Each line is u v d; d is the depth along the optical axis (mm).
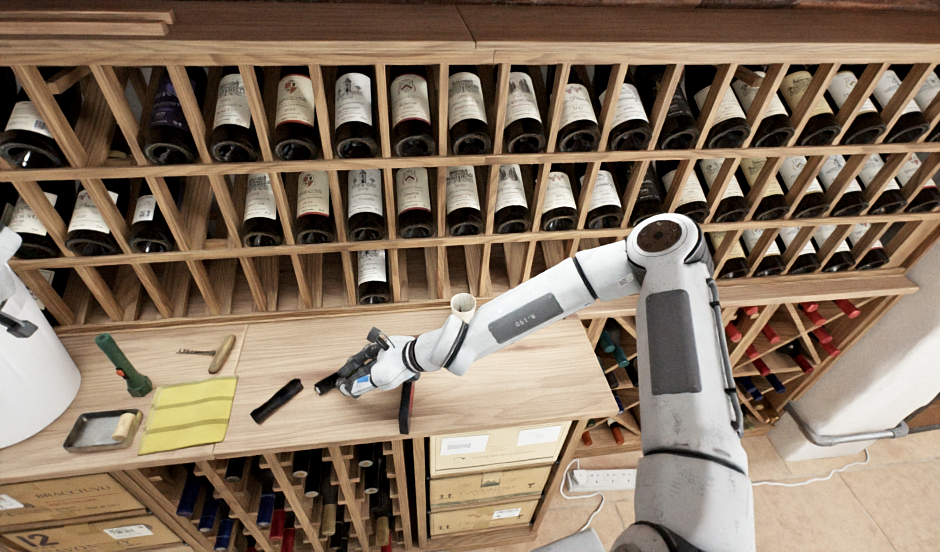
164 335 1021
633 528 417
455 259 1255
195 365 965
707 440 426
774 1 1007
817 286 1235
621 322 1214
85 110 828
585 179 953
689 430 436
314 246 938
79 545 1079
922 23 912
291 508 1100
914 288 1249
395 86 850
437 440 965
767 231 1134
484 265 1054
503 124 823
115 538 1081
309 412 895
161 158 780
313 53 690
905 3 1026
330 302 1117
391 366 795
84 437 839
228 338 996
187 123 776
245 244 939
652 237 602
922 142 996
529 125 823
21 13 655
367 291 1042
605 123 849
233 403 903
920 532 1588
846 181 1033
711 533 382
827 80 851
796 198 1046
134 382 880
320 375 960
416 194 950
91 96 843
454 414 905
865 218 1108
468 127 809
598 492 1635
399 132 803
